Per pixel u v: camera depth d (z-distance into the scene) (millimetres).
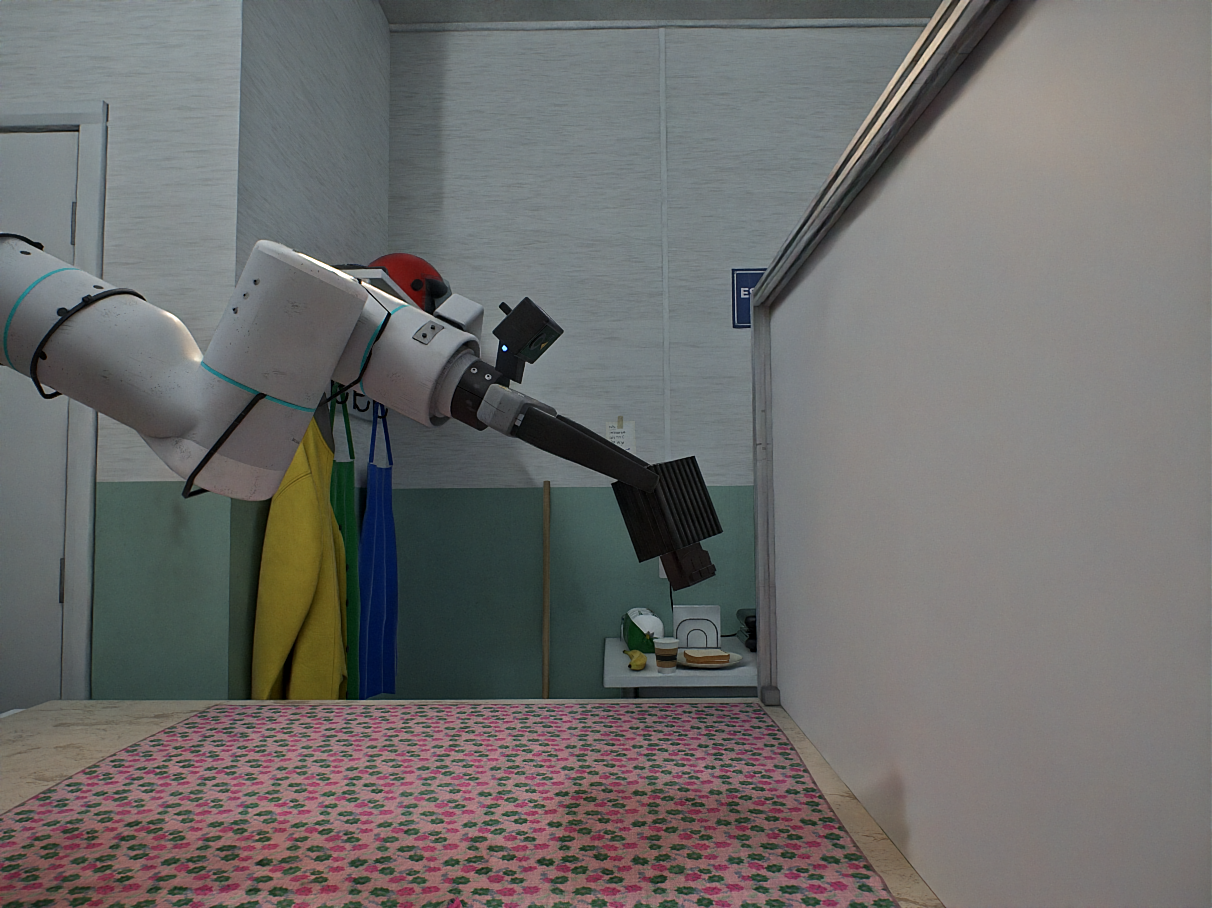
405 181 2830
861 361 910
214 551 1630
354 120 2453
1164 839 408
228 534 1632
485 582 2745
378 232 2703
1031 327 537
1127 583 438
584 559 2748
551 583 2744
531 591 2743
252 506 1736
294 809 918
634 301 2800
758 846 811
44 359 658
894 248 798
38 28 1698
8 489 1636
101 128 1665
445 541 2754
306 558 1691
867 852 796
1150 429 418
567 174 2829
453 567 2749
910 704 766
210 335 1656
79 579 1608
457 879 745
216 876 750
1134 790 432
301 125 2028
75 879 745
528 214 2821
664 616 2735
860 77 2844
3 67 1694
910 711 766
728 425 2773
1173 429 400
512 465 2769
